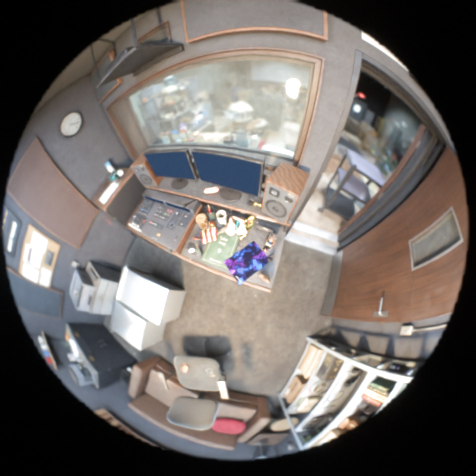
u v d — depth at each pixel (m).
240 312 1.423
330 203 1.719
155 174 1.147
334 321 1.174
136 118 1.050
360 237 1.175
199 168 0.937
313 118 0.493
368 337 0.513
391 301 0.387
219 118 4.381
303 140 0.685
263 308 1.429
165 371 0.806
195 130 2.193
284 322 1.316
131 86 0.441
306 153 0.720
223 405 0.513
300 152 0.777
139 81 0.411
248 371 1.012
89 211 0.980
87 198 0.935
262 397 0.689
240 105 2.677
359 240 1.105
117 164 1.223
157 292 1.074
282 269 1.642
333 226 1.876
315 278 1.538
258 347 1.185
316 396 0.396
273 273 0.937
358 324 0.749
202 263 1.003
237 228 1.065
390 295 0.423
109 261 1.452
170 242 1.031
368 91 2.134
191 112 2.245
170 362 1.048
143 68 0.301
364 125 3.298
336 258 1.517
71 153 0.504
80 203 0.824
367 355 0.355
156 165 1.019
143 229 1.107
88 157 0.758
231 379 0.951
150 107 2.165
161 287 1.100
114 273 1.447
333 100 0.347
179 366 0.729
